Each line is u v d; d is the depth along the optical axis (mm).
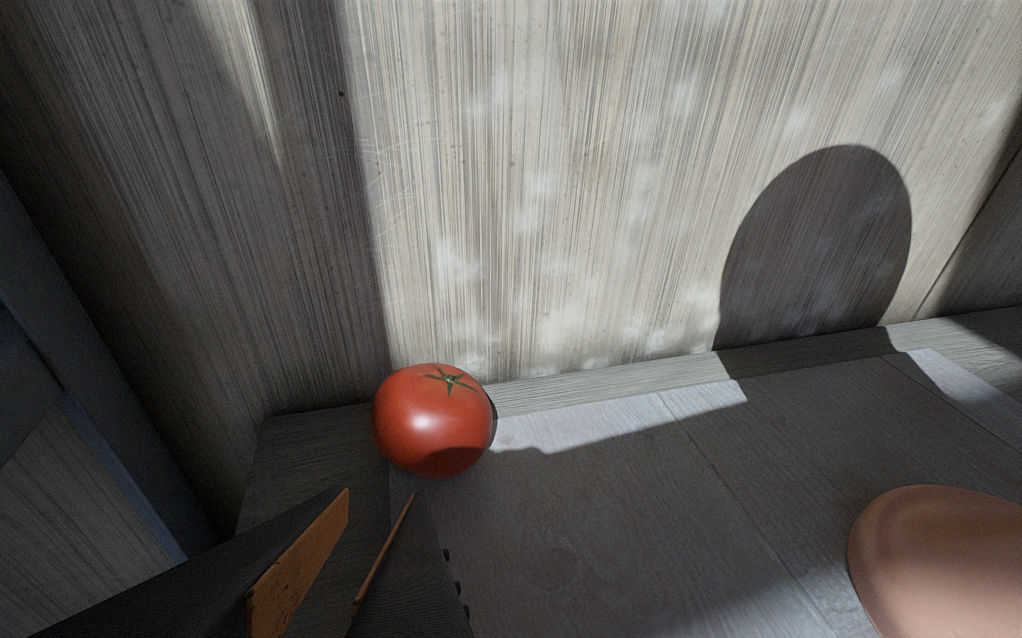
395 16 198
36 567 325
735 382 322
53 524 307
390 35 201
